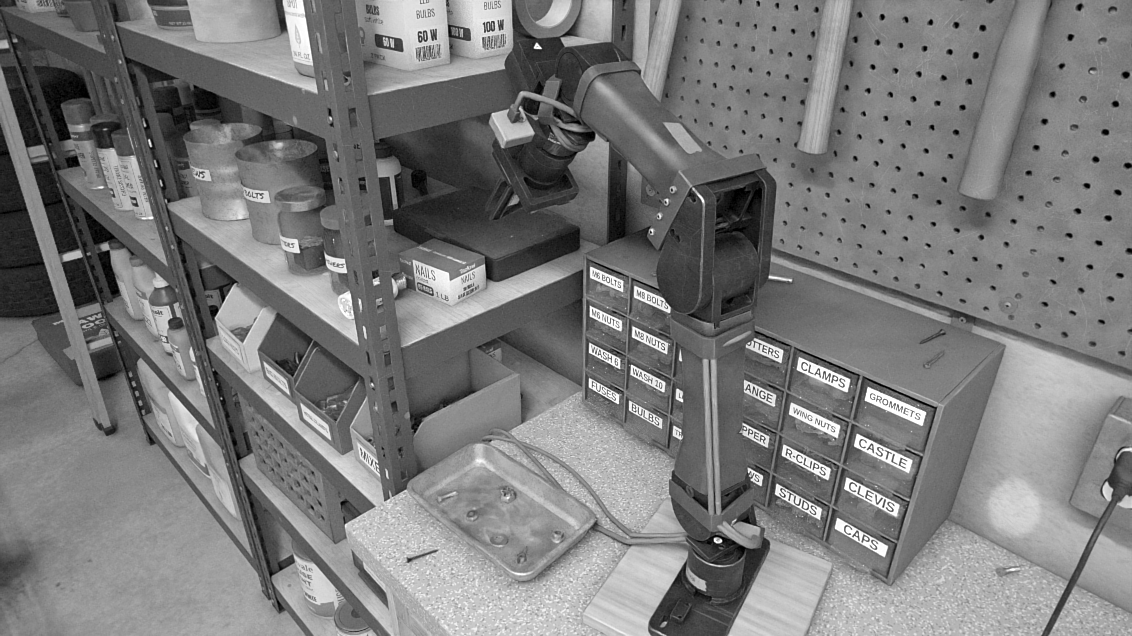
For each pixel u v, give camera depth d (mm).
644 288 1037
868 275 909
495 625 831
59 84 3088
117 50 1273
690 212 642
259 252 1230
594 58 759
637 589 851
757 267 690
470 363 1337
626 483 1028
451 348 1035
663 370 1029
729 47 938
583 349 1132
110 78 1377
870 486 892
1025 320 797
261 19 1099
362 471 1216
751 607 829
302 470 1488
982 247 802
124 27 1225
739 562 801
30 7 1790
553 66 817
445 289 1062
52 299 3270
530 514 972
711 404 727
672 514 952
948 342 846
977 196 726
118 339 2373
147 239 1678
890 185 851
